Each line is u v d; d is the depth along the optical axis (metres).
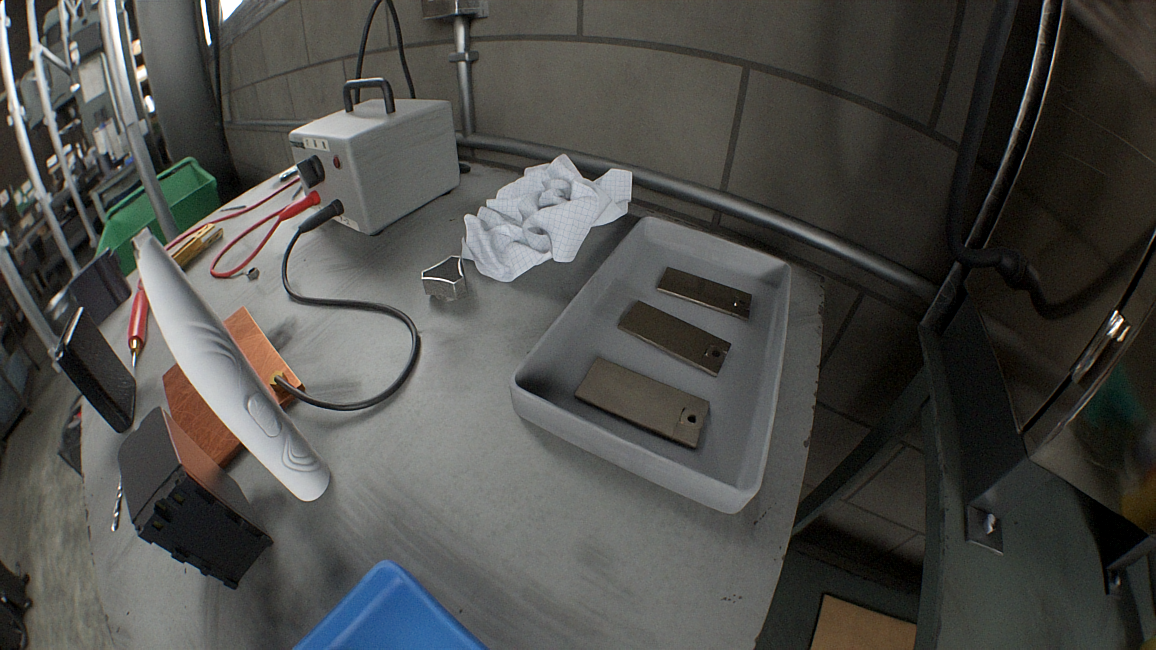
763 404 0.205
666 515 0.168
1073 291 0.087
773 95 0.326
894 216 0.315
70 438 0.489
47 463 0.552
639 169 0.446
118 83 0.363
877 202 0.320
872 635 0.396
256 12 0.685
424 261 0.312
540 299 0.279
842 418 0.491
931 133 0.245
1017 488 0.117
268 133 1.049
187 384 0.191
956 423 0.193
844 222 0.355
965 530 0.137
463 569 0.146
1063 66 0.072
